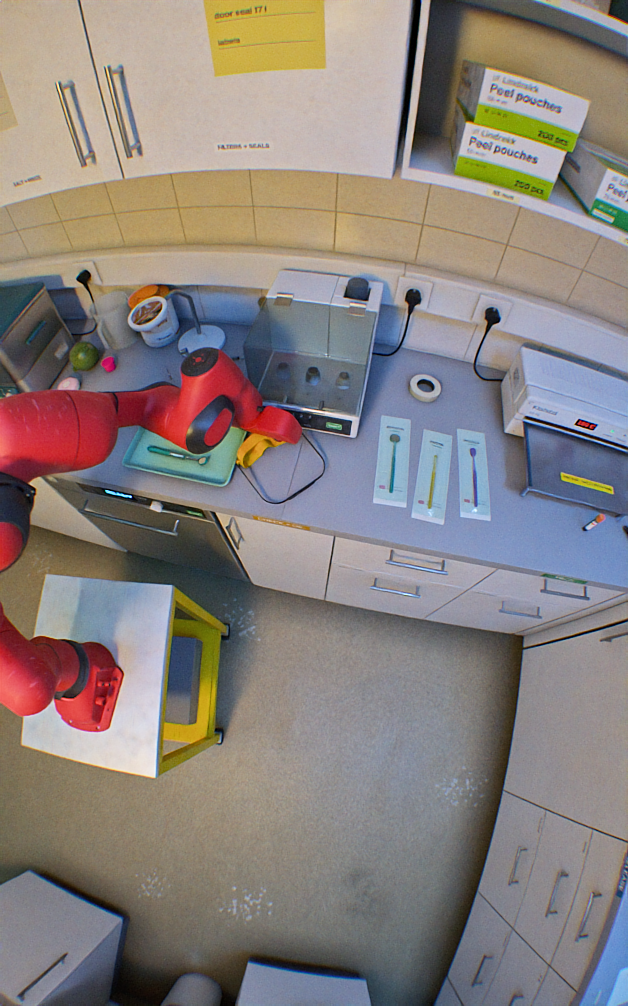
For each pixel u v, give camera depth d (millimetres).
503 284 811
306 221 791
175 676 1261
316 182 694
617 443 863
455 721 1463
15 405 369
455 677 1542
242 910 1118
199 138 405
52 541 1810
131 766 751
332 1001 738
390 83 302
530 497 880
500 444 944
